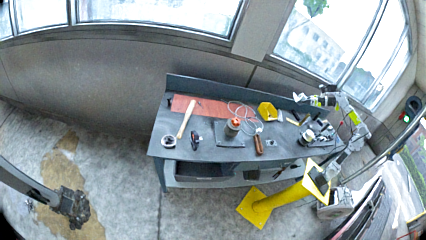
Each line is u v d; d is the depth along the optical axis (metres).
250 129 0.835
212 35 0.865
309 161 0.782
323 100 0.625
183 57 0.903
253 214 1.138
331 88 0.595
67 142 0.961
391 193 1.579
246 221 1.074
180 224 0.914
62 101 0.920
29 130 0.662
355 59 1.031
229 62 0.973
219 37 0.879
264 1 0.665
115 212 0.767
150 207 0.943
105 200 0.800
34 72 0.560
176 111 0.762
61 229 0.339
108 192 0.869
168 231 0.830
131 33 0.705
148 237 0.725
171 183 0.993
